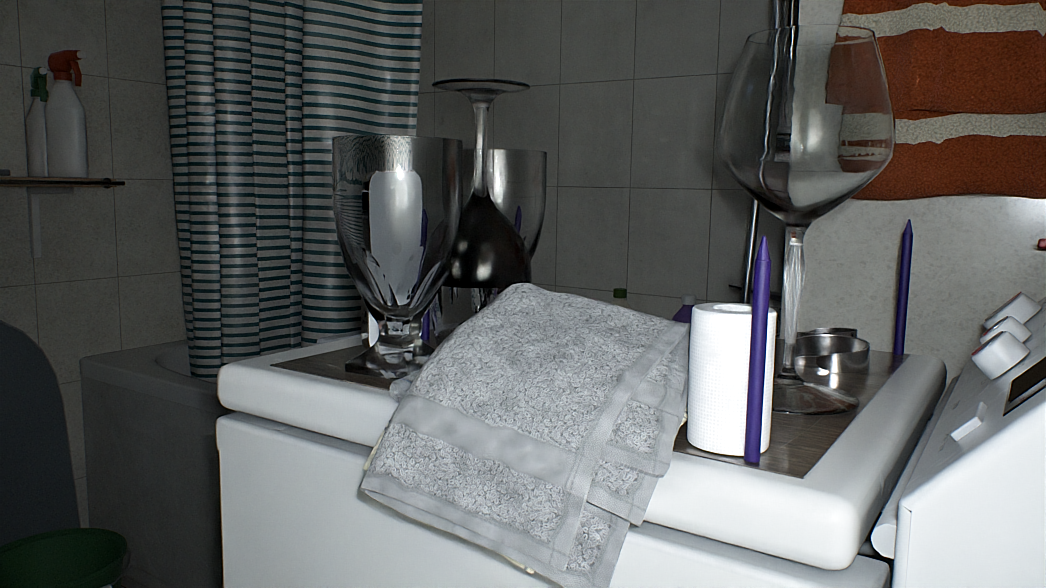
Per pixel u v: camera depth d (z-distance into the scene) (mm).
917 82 776
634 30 1816
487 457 404
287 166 1587
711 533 393
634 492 383
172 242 2142
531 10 1962
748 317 403
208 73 1742
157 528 1829
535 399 411
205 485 1706
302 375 573
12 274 1815
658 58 1791
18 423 1775
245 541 602
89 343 1977
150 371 1820
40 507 1800
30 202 1817
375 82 1576
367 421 518
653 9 1786
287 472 567
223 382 600
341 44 1526
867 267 907
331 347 671
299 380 563
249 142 1711
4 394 1756
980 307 849
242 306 1740
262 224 1659
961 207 849
